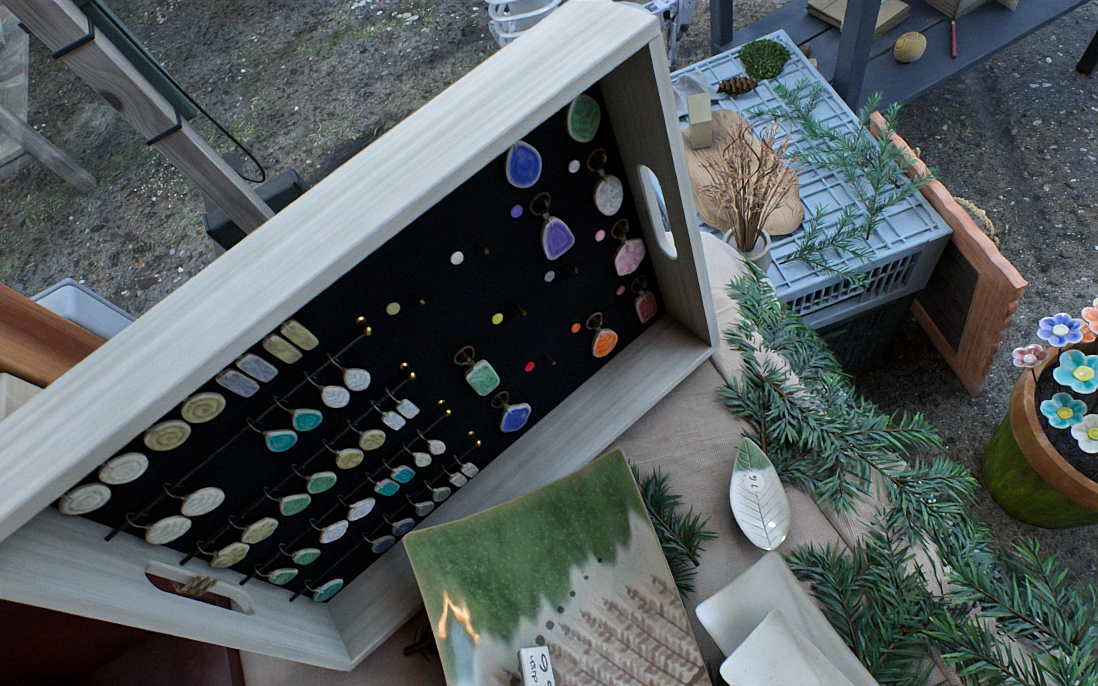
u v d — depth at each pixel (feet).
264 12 8.978
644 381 1.865
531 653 1.483
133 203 7.534
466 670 1.537
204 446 1.240
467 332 1.501
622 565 1.579
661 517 1.706
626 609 1.564
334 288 1.214
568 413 1.885
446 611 1.575
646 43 1.072
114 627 1.690
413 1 8.197
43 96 9.348
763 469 1.674
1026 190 4.919
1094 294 4.421
